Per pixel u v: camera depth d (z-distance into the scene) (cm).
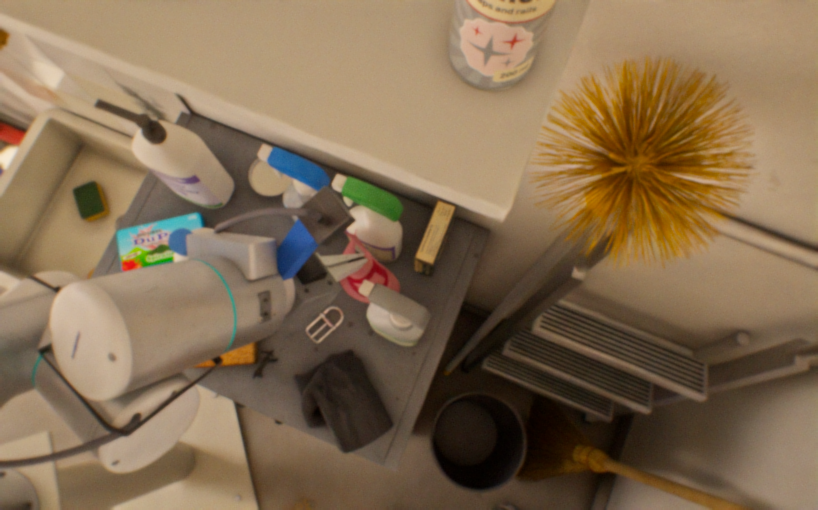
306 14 37.9
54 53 105.8
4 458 97.6
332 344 97.4
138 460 52.3
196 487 171.7
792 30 39.0
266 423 177.1
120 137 143.0
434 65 37.0
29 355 52.1
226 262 55.1
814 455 93.0
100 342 43.5
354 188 75.5
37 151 145.1
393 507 171.5
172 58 37.2
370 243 90.0
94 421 49.1
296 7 38.0
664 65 44.8
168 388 51.0
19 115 181.8
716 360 123.7
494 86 36.0
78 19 37.8
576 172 46.5
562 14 37.9
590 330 110.9
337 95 36.5
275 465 174.3
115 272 100.3
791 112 46.2
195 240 57.8
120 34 37.6
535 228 93.1
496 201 34.9
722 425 121.9
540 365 131.2
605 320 114.3
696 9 40.5
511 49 32.2
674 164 43.4
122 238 99.8
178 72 36.9
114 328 43.1
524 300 142.5
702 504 99.7
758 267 74.2
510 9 28.8
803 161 51.2
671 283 91.8
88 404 48.6
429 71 36.9
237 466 173.1
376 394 92.3
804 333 89.1
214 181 94.4
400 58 37.1
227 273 53.7
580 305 115.2
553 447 155.7
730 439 117.1
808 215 58.7
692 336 114.3
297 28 37.7
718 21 40.7
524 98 36.5
